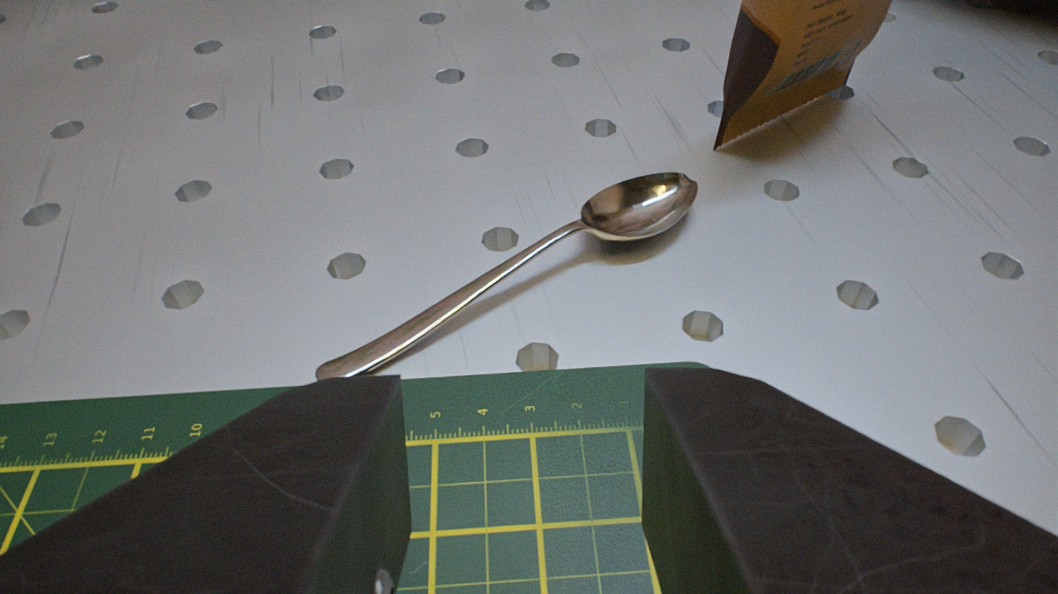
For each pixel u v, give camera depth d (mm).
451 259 239
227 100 302
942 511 67
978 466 187
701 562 72
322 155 277
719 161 272
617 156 274
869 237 244
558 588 165
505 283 232
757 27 237
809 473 74
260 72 316
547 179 266
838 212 252
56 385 208
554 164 272
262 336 219
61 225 253
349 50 328
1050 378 205
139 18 350
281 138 285
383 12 351
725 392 94
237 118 294
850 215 251
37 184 268
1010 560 59
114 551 63
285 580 58
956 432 202
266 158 276
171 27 344
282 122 292
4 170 273
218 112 297
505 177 267
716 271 234
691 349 214
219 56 326
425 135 285
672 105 296
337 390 97
